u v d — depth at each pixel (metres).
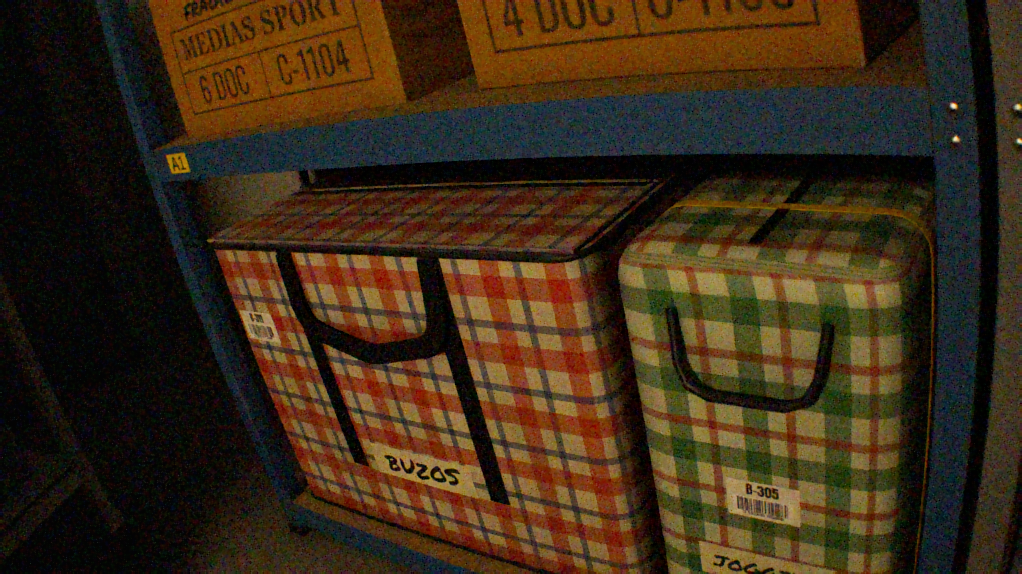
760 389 0.661
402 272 0.866
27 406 1.898
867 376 0.591
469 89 0.762
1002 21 0.392
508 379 0.849
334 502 1.209
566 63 0.670
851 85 0.479
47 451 1.749
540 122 0.632
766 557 0.742
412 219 0.918
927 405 0.668
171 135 1.843
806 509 0.687
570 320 0.763
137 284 2.163
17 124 1.812
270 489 1.419
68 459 1.203
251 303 1.076
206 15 0.879
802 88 0.495
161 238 2.107
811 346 0.612
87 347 2.046
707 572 0.805
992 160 0.806
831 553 0.690
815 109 0.497
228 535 1.310
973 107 0.429
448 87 0.806
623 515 0.855
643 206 0.810
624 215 0.790
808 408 0.639
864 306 0.568
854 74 0.505
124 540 1.282
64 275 1.975
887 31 0.569
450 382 0.906
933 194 0.666
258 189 1.719
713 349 0.673
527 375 0.830
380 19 0.743
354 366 1.000
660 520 0.905
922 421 0.654
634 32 0.617
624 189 0.844
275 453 1.220
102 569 1.272
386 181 1.112
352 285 0.926
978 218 0.458
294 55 0.829
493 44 0.706
